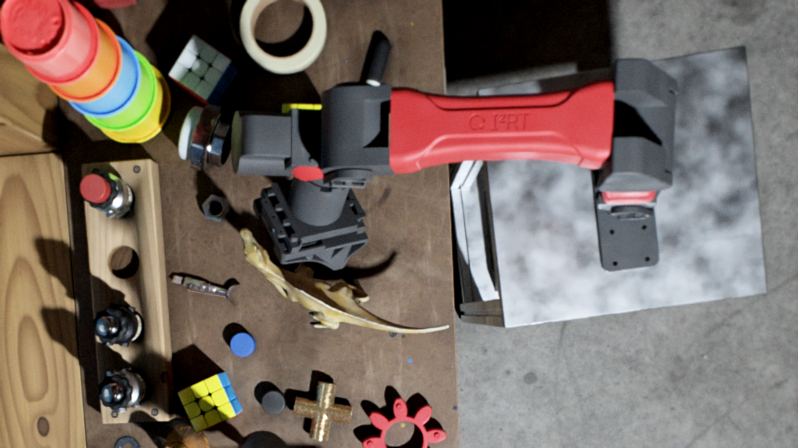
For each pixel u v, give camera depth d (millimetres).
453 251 2016
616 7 1930
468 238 1864
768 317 1962
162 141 1180
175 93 1172
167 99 1169
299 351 1190
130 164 1150
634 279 1200
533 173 1199
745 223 1178
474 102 772
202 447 1190
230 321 1195
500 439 2047
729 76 1162
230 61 1106
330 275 1176
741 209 1177
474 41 1966
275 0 1147
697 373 1989
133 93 1038
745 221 1178
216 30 1159
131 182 1152
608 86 748
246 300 1190
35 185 1204
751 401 1983
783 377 1972
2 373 1235
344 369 1186
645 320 1989
